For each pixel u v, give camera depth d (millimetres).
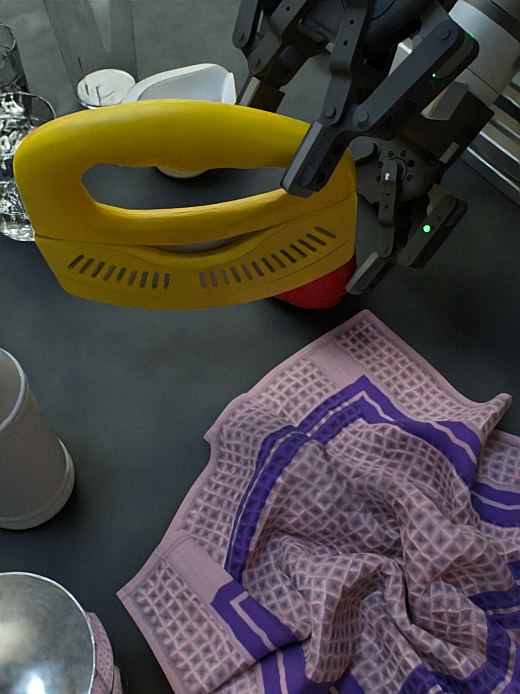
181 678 388
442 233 488
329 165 340
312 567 386
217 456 471
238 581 417
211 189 630
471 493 451
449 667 375
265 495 419
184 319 547
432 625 392
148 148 337
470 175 640
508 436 484
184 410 500
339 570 380
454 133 466
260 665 391
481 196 624
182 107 329
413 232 599
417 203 619
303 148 335
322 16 325
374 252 508
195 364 523
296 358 522
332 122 323
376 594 408
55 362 524
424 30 300
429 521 382
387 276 571
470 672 371
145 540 446
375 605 403
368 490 419
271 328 542
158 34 771
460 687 379
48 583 319
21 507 421
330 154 334
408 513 391
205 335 538
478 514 444
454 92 408
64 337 537
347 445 481
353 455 475
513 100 638
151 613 416
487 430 446
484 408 455
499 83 459
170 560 413
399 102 304
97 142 333
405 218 509
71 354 528
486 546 381
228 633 393
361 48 311
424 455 462
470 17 443
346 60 311
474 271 574
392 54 331
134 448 483
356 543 425
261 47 347
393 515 429
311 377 511
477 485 459
